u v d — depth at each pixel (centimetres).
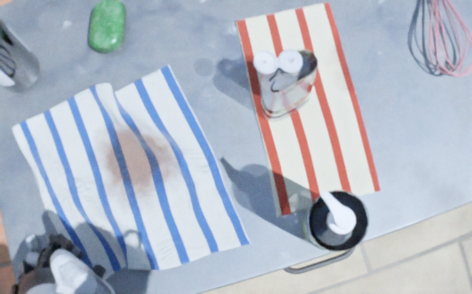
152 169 72.2
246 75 75.3
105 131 73.7
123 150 73.0
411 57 75.4
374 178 71.0
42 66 76.7
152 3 78.6
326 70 74.9
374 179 71.0
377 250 148.7
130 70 76.0
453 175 71.0
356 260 148.3
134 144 73.0
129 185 71.8
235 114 73.9
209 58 76.0
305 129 72.9
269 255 69.2
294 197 70.7
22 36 78.1
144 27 77.6
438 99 73.7
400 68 75.0
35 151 72.7
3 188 72.2
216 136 73.2
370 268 147.8
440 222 150.0
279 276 147.9
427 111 73.3
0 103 75.5
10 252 69.9
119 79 75.7
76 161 72.8
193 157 71.8
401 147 72.2
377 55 75.5
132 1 78.8
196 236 69.9
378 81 74.6
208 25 77.3
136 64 76.2
